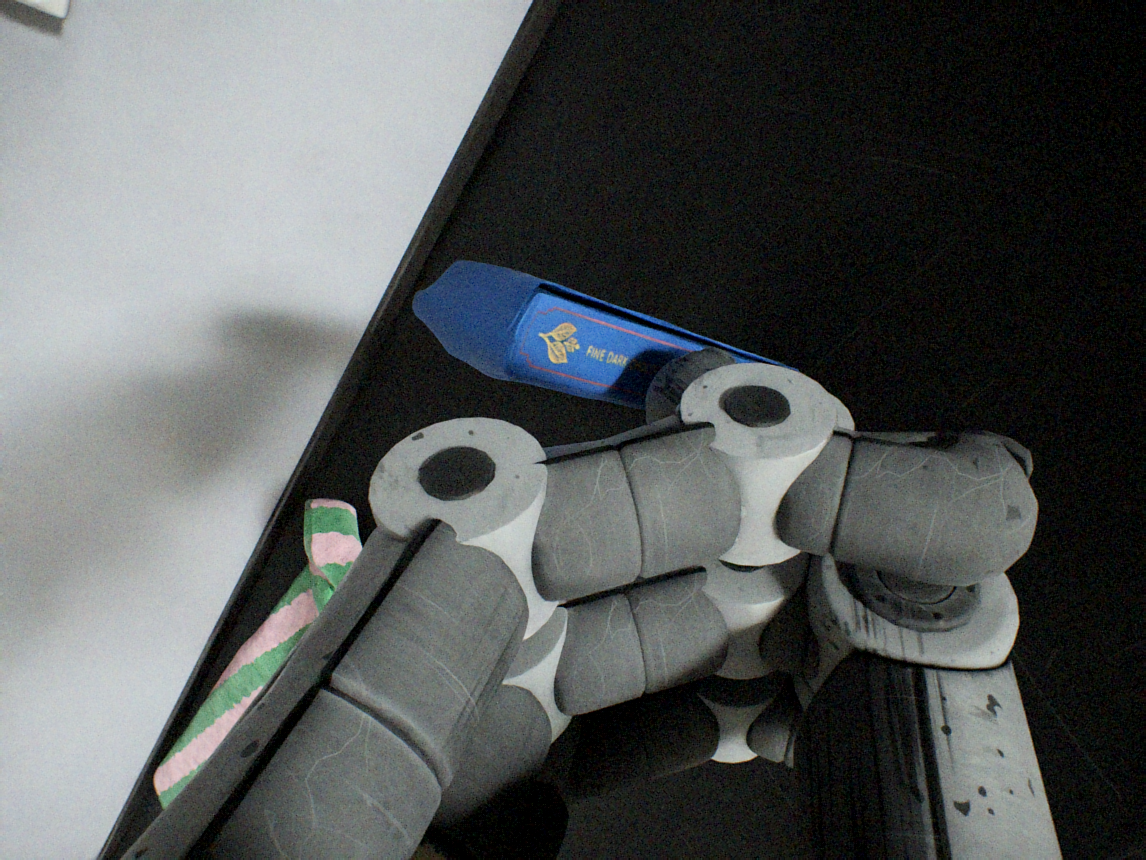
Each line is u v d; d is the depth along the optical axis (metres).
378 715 0.073
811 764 0.098
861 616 0.106
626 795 0.258
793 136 0.237
